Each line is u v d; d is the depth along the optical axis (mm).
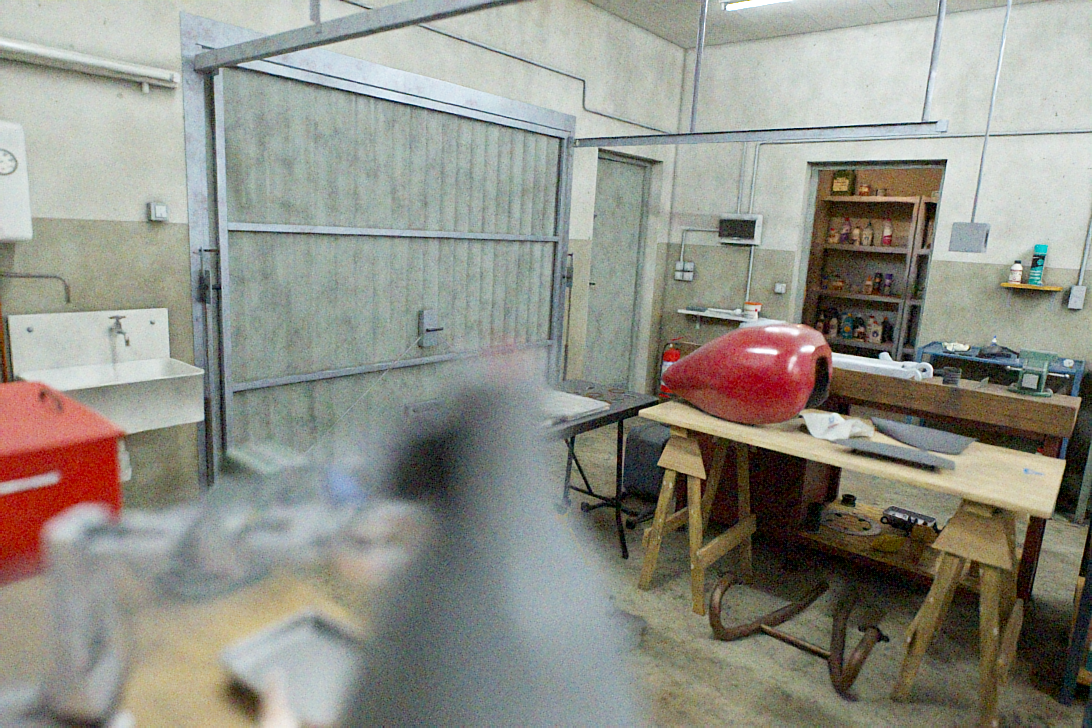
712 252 5457
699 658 2379
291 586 1010
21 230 2205
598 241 5210
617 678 278
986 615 2020
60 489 1056
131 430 2400
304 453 3367
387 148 3445
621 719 275
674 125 5481
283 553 226
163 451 2843
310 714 738
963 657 2473
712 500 3058
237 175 2896
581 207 4729
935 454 2284
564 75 4374
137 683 787
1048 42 3971
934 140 4391
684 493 3359
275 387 3190
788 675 2314
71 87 2401
